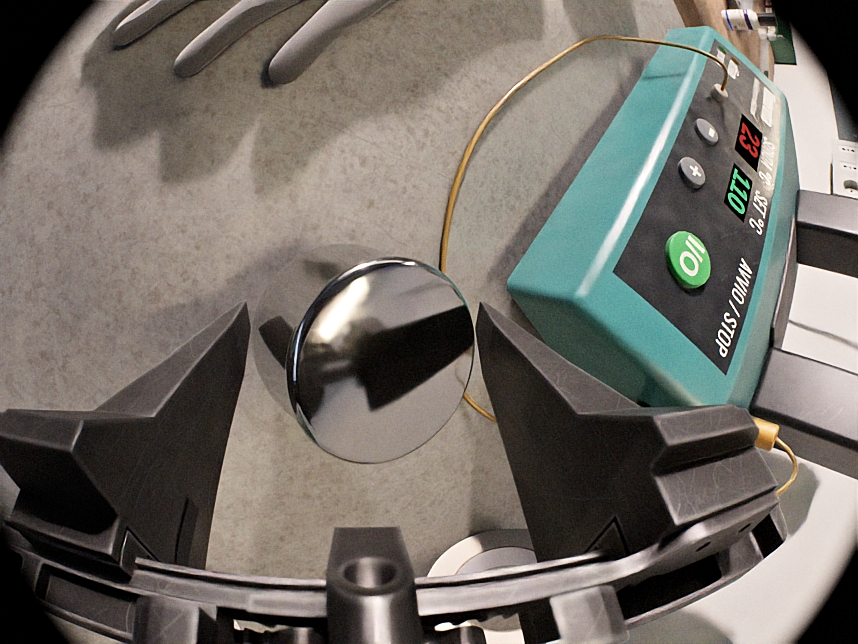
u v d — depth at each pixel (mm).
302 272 118
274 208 148
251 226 144
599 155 218
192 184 127
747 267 183
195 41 101
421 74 166
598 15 223
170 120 115
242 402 157
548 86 211
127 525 53
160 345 133
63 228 100
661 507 54
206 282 139
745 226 188
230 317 106
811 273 450
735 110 208
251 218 143
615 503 67
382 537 55
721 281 179
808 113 563
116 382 124
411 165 176
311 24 120
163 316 132
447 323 121
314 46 123
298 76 129
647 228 180
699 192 188
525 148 211
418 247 188
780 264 219
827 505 293
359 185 165
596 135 243
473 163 194
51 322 104
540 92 208
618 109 253
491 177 202
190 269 134
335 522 196
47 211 95
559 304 179
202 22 108
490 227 209
